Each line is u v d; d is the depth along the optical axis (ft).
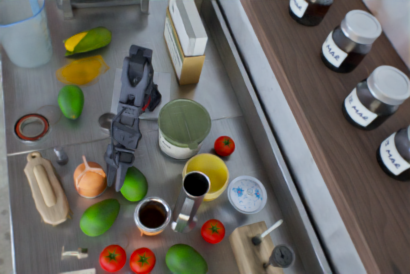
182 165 3.216
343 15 1.927
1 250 5.235
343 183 1.427
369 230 1.349
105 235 2.814
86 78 3.474
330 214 2.695
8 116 3.146
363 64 1.773
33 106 3.234
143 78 2.641
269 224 3.096
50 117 3.212
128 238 2.834
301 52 1.737
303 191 3.003
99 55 3.634
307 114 1.561
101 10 3.929
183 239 2.906
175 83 3.635
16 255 2.637
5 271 5.116
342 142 1.523
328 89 1.653
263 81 3.330
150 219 2.881
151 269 2.653
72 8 3.862
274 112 3.235
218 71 3.810
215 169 3.209
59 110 3.261
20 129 3.038
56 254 2.687
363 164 1.488
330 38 1.637
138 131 2.777
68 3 3.641
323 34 1.827
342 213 1.418
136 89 2.677
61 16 3.790
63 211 2.681
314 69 1.698
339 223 2.608
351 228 1.381
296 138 2.960
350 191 1.415
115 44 3.738
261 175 3.308
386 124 1.614
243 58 3.650
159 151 3.242
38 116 3.132
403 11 1.795
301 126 1.586
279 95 3.098
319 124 1.547
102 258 2.603
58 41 3.628
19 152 3.011
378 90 1.387
